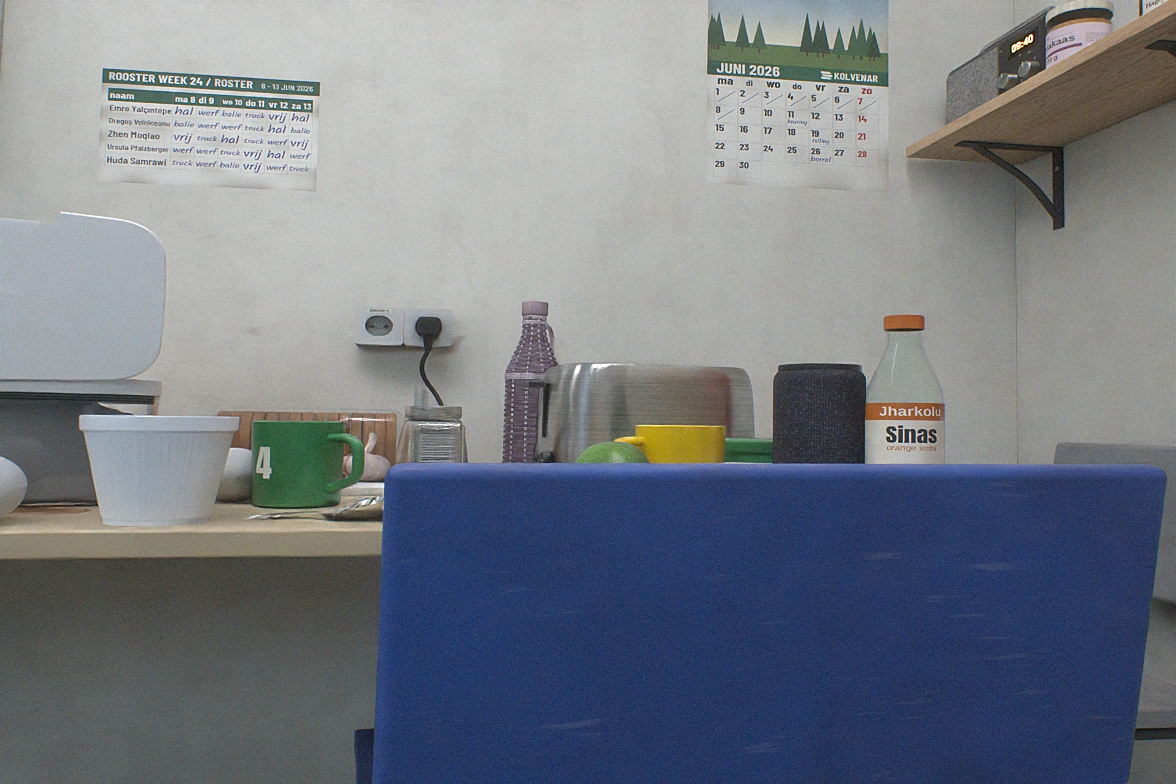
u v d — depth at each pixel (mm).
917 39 1626
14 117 1394
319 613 1420
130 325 844
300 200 1451
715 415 1240
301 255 1446
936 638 523
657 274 1531
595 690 483
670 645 489
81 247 821
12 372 816
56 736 1355
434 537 456
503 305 1489
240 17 1453
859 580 509
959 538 519
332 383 1442
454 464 462
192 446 703
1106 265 1414
